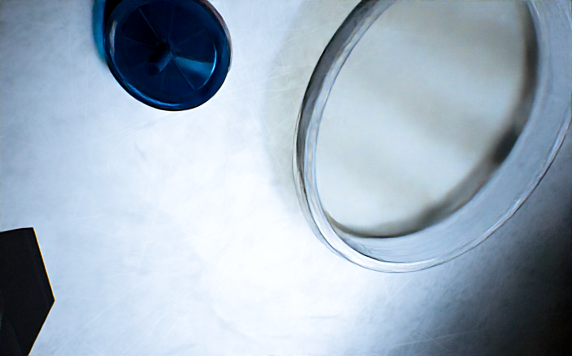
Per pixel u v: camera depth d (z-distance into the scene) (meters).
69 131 0.211
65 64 0.203
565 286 0.364
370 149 0.266
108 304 0.243
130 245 0.237
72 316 0.239
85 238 0.229
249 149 0.243
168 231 0.242
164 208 0.237
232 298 0.267
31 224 0.218
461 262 0.319
